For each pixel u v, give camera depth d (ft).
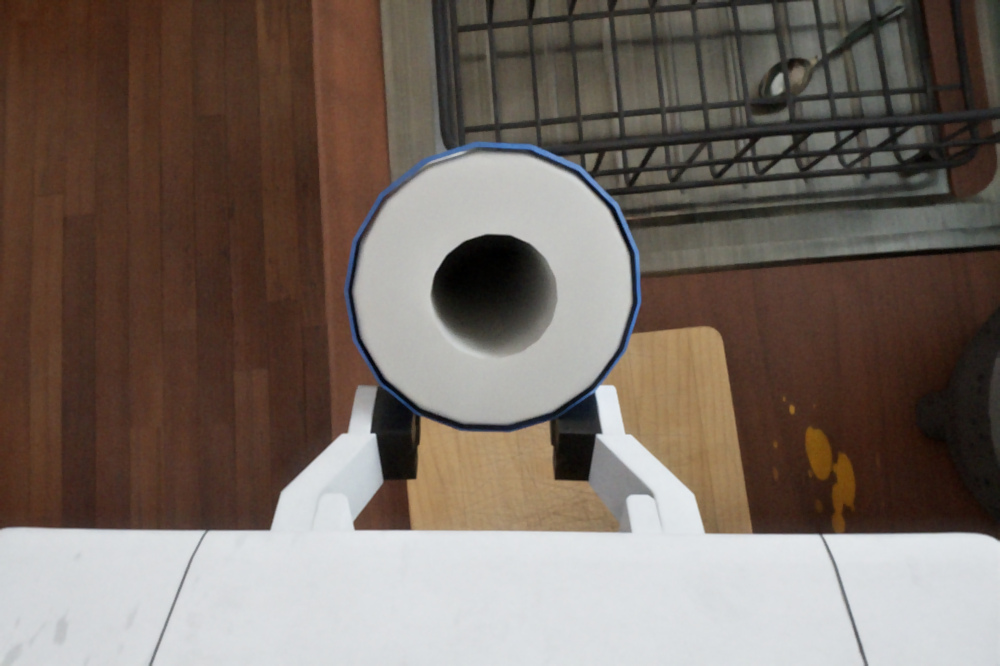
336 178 1.731
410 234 0.467
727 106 1.626
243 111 4.949
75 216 4.940
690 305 1.636
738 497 1.515
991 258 1.602
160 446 4.702
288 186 4.860
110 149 4.983
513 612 0.370
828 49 1.650
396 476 0.540
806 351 1.606
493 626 0.365
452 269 0.858
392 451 0.518
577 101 1.640
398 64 1.743
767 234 1.636
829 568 0.385
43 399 4.796
